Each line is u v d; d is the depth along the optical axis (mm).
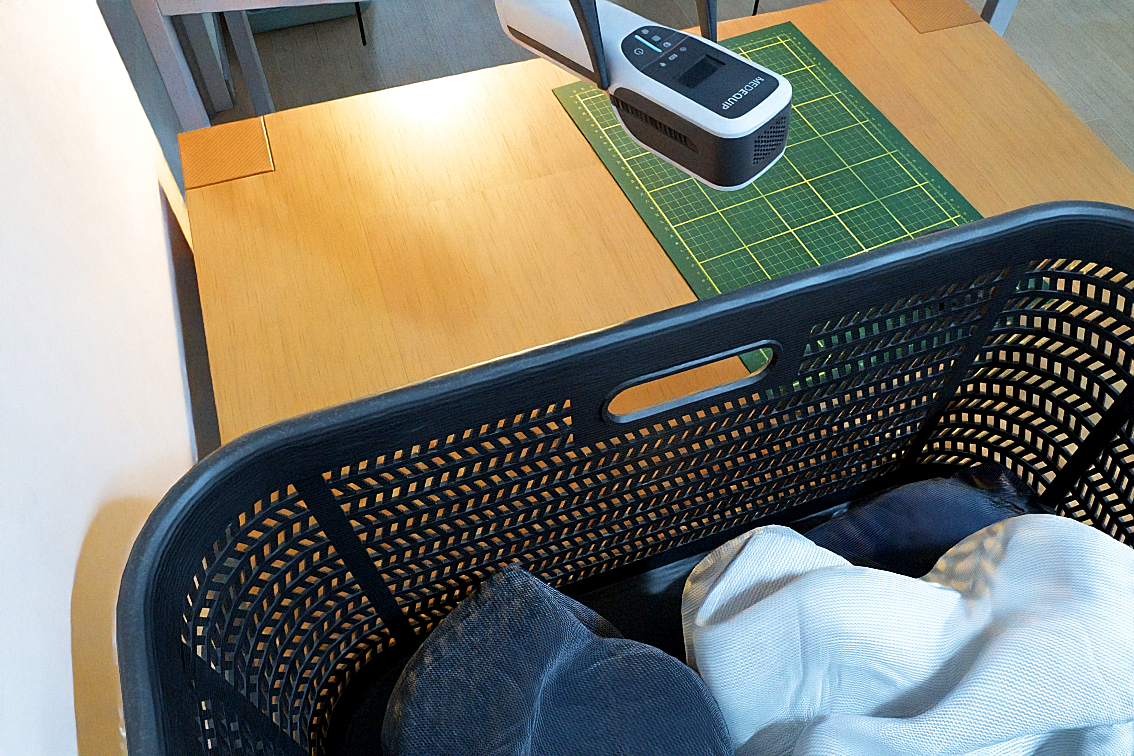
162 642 389
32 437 431
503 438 745
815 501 681
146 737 354
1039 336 590
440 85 992
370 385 773
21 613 370
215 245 860
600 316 816
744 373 783
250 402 762
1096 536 467
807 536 603
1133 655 440
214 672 437
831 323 518
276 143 939
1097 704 436
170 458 682
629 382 490
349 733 607
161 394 707
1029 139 953
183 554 417
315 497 469
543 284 836
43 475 432
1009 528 492
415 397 445
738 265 847
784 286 485
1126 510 592
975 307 559
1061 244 534
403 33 2285
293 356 789
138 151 870
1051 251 538
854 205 892
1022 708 439
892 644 462
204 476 420
